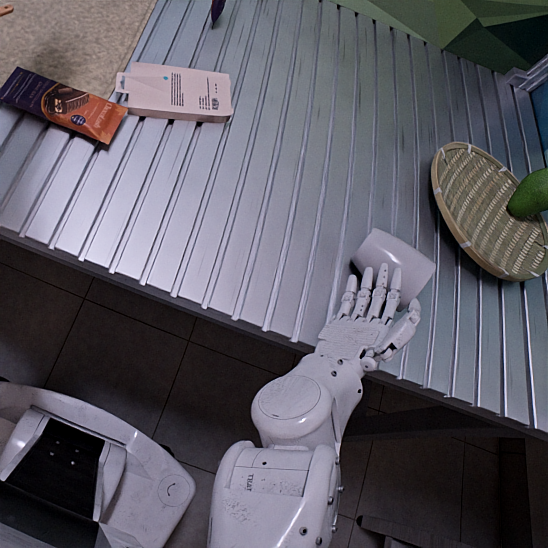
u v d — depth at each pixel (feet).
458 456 3.615
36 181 2.212
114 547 0.968
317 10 2.828
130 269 2.002
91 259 2.027
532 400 1.636
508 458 3.493
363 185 2.179
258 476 1.097
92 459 2.286
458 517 3.372
